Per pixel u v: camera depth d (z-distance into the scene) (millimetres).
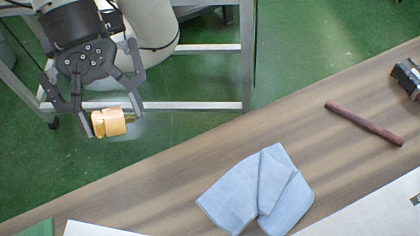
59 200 661
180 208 634
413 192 537
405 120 668
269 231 596
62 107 460
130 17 525
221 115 1689
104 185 667
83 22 425
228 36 1902
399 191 540
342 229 524
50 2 412
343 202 611
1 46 1808
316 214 606
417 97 666
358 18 1882
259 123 695
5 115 1811
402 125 664
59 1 417
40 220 646
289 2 1976
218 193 633
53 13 415
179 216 627
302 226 599
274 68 1782
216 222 604
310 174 639
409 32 1811
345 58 1771
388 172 626
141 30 572
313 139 670
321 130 676
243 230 606
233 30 1918
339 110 676
